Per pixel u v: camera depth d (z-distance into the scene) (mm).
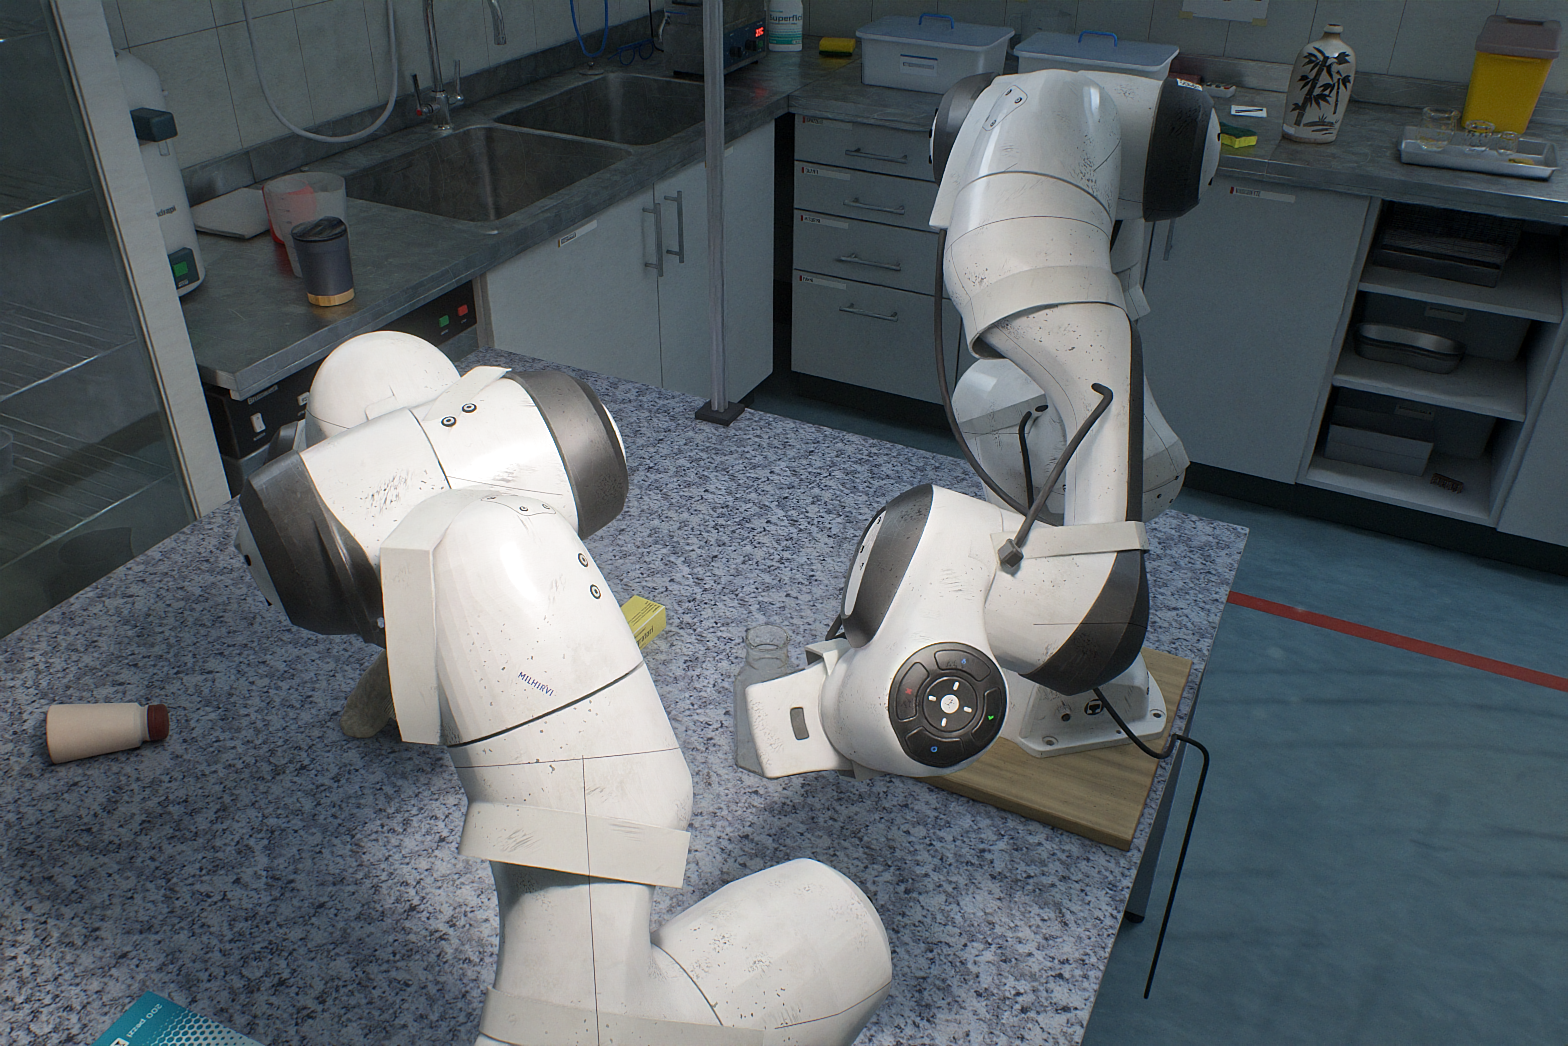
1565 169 2753
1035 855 1248
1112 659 770
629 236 2785
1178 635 1548
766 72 3411
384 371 760
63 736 1311
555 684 612
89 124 1617
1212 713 2602
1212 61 3326
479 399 715
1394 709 2618
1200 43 3332
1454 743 2533
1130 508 806
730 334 3352
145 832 1261
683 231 2992
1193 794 2407
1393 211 3080
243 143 2550
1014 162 836
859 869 1230
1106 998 2023
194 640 1520
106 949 1143
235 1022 1081
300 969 1127
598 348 2786
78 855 1235
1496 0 2999
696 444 1936
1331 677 2703
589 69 3375
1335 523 3218
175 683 1453
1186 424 3206
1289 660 2750
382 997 1103
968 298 850
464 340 2398
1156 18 3351
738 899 688
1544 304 2787
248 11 2425
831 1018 664
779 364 3964
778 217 4154
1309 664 2739
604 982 604
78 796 1302
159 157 1960
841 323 3520
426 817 1282
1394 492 3101
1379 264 2980
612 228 2716
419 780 1326
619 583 1627
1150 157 923
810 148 3305
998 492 948
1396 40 3130
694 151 2876
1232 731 2557
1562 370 2756
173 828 1266
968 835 1269
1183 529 1749
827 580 1638
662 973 635
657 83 3353
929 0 3595
